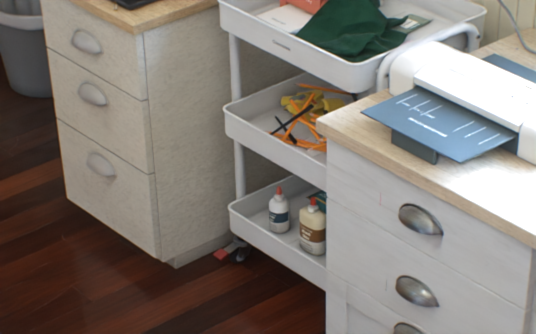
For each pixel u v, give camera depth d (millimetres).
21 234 3565
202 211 3380
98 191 3428
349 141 2567
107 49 3099
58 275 3422
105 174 3320
